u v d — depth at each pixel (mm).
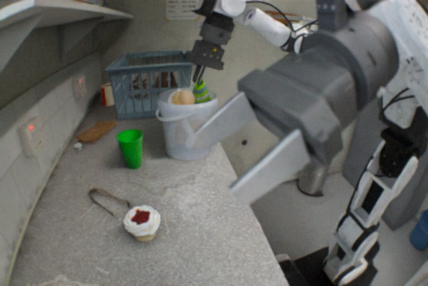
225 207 582
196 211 565
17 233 381
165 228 509
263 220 1744
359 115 1946
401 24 157
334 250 944
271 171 161
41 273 328
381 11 172
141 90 982
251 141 1907
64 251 400
